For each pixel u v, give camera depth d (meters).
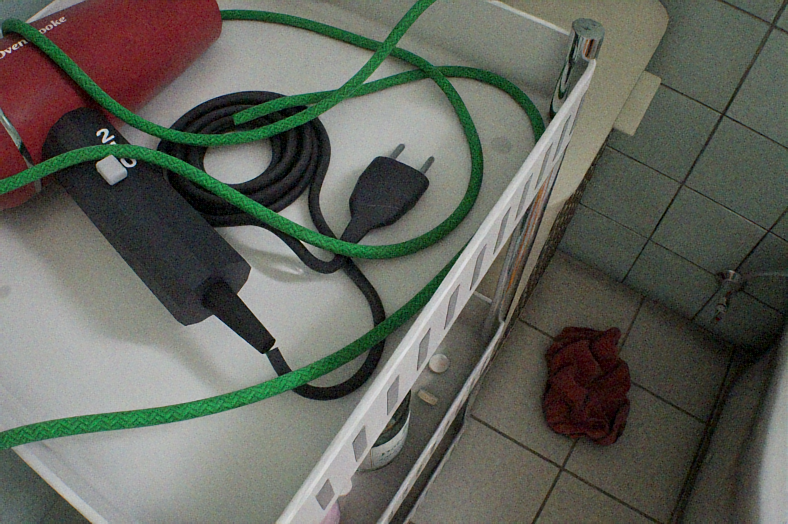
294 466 0.263
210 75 0.383
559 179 0.521
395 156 0.342
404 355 0.233
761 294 0.954
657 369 1.063
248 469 0.262
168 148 0.351
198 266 0.258
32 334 0.289
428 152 0.354
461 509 0.936
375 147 0.355
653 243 1.019
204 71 0.385
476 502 0.942
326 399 0.268
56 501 0.633
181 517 0.250
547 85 0.368
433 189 0.341
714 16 0.664
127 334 0.291
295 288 0.307
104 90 0.306
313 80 0.382
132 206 0.269
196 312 0.267
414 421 0.602
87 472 0.255
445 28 0.377
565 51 0.325
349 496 0.563
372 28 0.408
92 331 0.291
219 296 0.262
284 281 0.309
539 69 0.362
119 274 0.308
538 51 0.352
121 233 0.266
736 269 0.951
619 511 0.938
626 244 1.060
